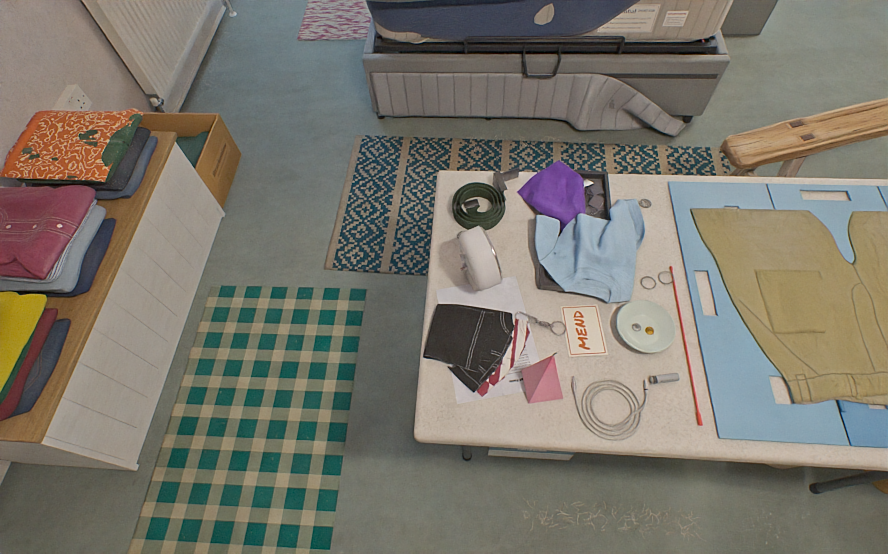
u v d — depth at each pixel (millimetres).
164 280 1713
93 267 1403
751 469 1522
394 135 2283
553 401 916
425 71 2089
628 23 1890
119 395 1515
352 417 1657
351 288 1896
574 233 1063
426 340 988
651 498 1496
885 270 1003
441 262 1074
